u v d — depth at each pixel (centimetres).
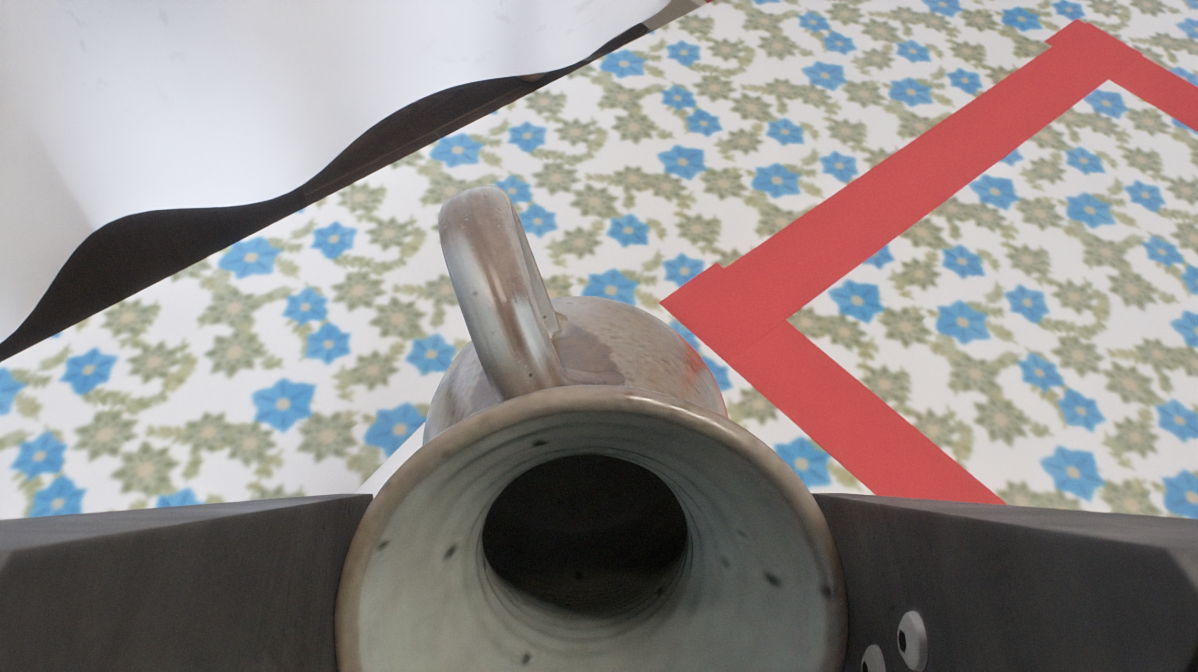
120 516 8.5
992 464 33.2
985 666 7.8
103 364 32.8
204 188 36.7
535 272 17.8
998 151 43.2
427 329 34.8
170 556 7.4
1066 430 34.3
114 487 30.2
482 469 12.4
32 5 29.1
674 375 18.1
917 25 48.6
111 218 36.6
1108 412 35.0
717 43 46.4
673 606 15.1
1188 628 5.2
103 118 33.2
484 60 42.6
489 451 11.9
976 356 36.1
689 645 14.2
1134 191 42.3
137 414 31.8
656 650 14.6
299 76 35.2
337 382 33.1
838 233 39.3
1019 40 48.6
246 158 36.0
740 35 47.0
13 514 29.4
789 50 46.5
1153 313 38.1
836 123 43.5
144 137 34.2
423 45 40.2
